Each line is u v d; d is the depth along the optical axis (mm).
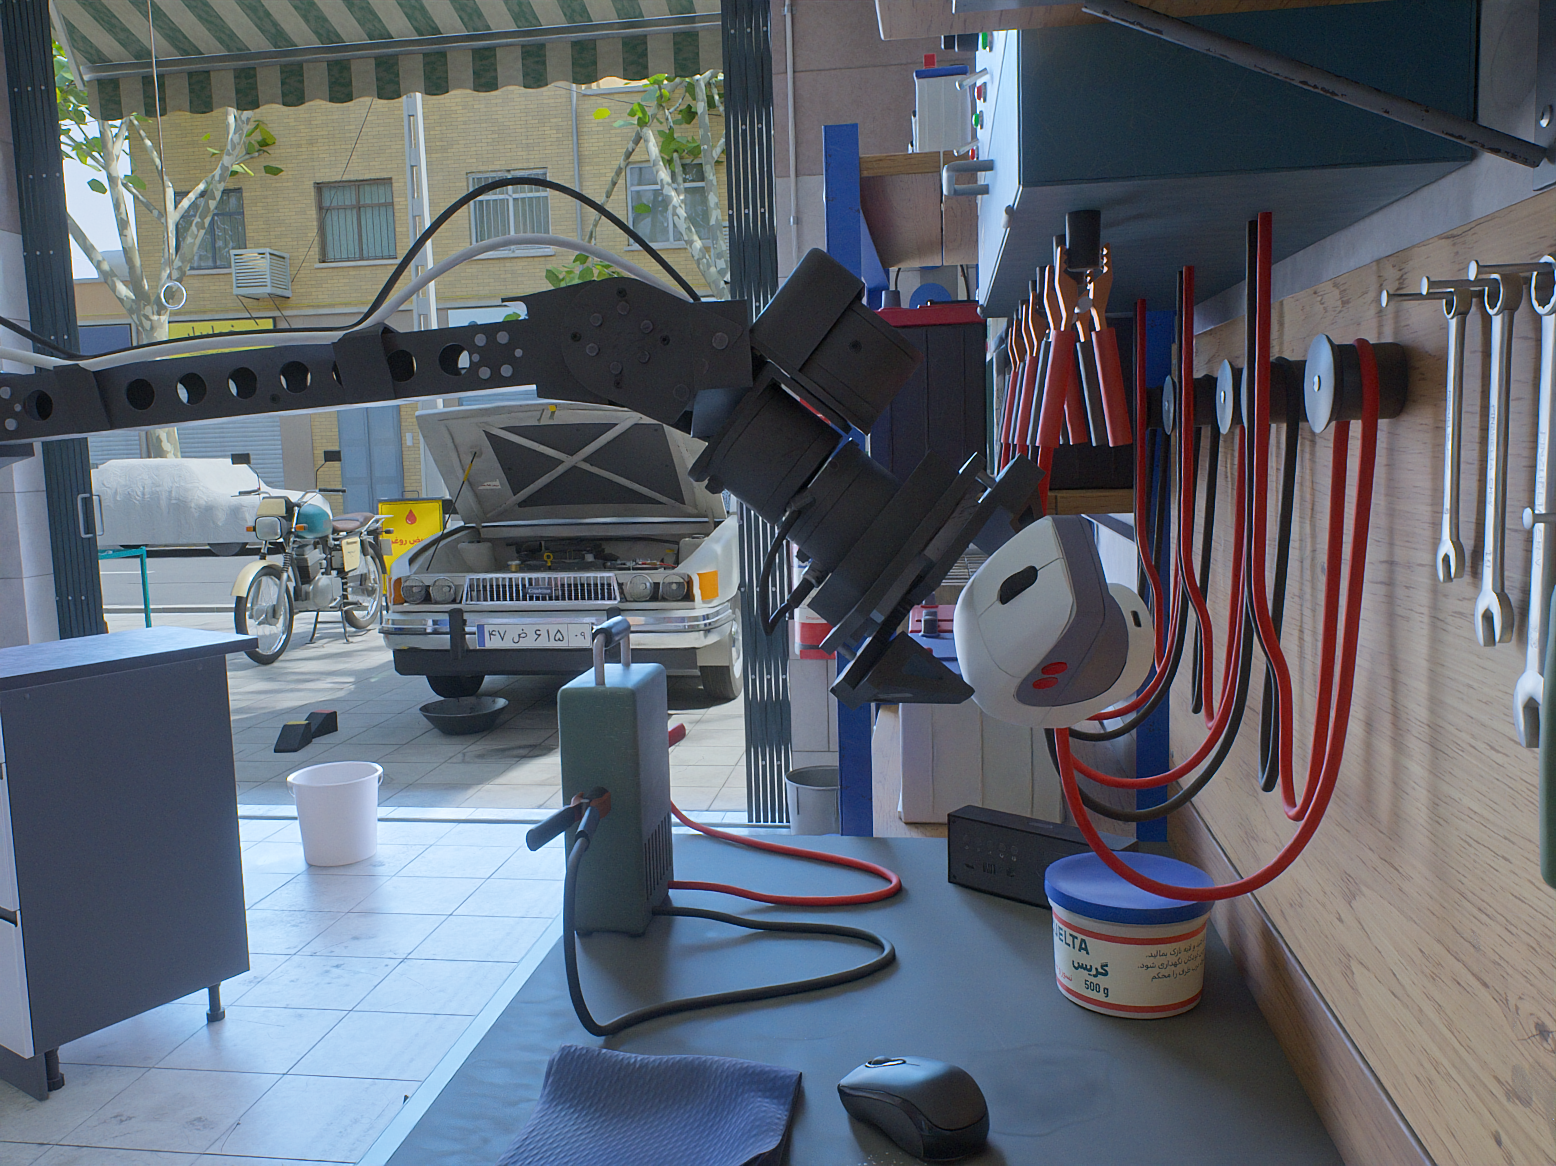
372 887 3578
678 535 6358
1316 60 527
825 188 1221
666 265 647
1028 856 1046
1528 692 425
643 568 5632
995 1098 746
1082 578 526
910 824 1344
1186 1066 776
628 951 981
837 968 937
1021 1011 857
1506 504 451
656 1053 815
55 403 622
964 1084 695
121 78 6021
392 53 5784
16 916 2386
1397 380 560
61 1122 2355
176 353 599
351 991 2888
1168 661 977
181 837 2646
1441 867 530
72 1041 2684
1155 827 1243
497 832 4055
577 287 594
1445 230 556
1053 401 623
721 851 1214
